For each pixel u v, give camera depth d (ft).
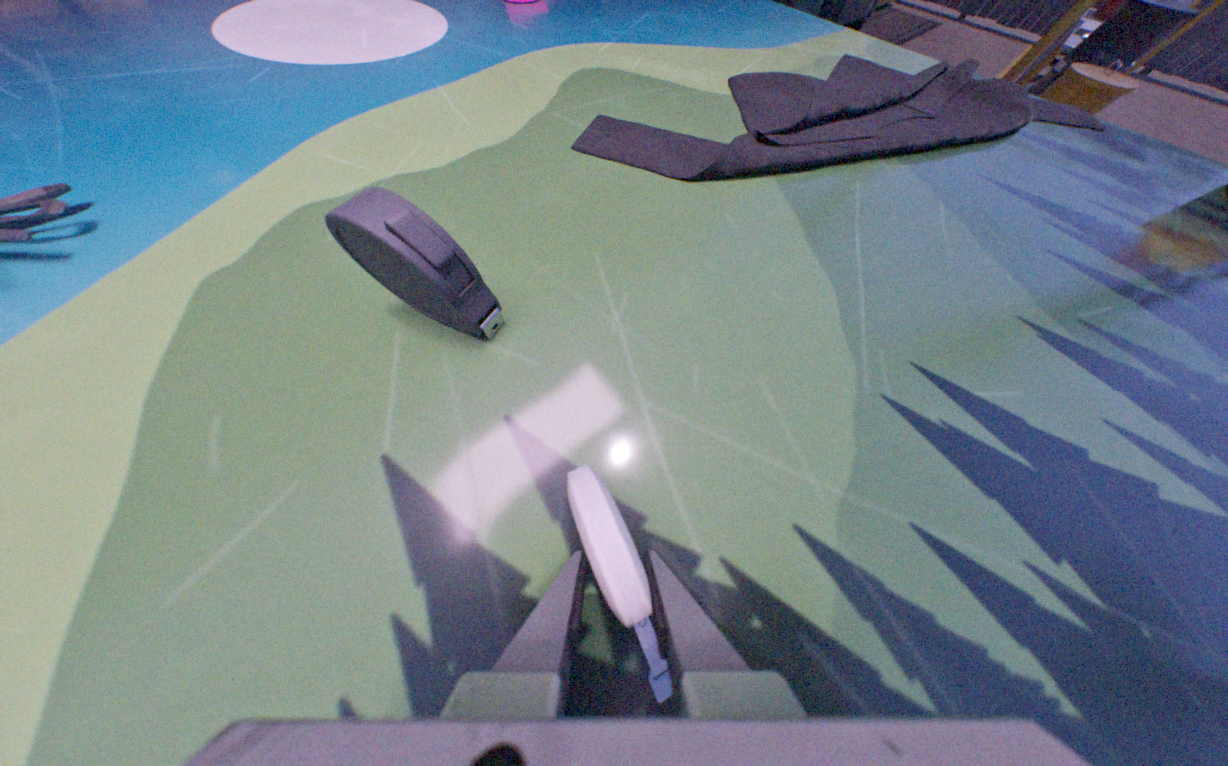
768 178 0.824
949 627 0.371
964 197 0.862
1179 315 0.691
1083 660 0.366
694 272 0.628
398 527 0.373
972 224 0.800
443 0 1.281
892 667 0.348
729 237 0.691
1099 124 1.204
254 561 0.346
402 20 1.140
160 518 0.357
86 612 0.315
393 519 0.376
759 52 1.298
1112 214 0.886
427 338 0.502
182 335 0.469
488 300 0.462
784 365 0.535
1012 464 0.481
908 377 0.545
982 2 12.180
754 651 0.344
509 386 0.473
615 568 0.225
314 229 0.597
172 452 0.391
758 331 0.567
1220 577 0.425
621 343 0.529
